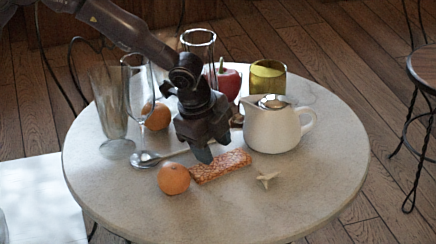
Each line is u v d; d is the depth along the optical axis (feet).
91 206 4.245
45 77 10.282
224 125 4.150
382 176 8.274
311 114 4.573
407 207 7.816
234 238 4.000
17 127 9.265
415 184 7.653
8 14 3.766
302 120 4.921
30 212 4.770
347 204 4.251
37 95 9.891
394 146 8.739
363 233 7.509
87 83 10.111
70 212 4.767
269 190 4.330
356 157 4.569
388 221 7.644
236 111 5.029
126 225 4.105
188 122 4.093
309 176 4.428
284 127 4.519
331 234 7.516
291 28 11.314
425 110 9.363
